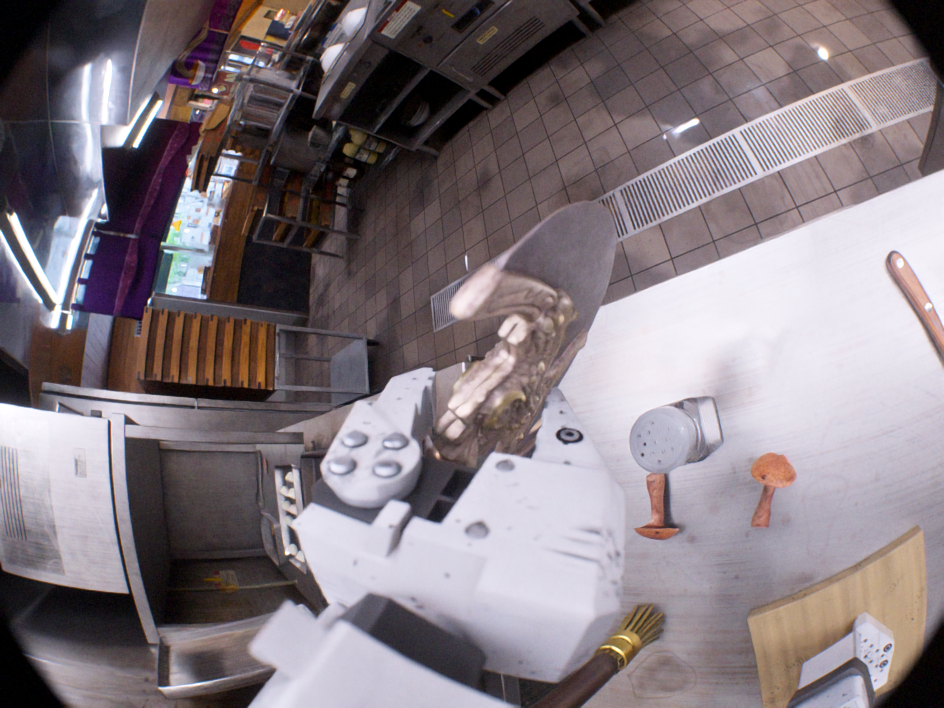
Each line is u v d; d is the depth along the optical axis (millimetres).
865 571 110
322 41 1580
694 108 931
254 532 1474
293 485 1024
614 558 58
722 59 813
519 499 70
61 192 1130
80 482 488
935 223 91
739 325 236
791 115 667
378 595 51
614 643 212
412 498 76
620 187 1164
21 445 364
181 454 1342
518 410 132
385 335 2275
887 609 79
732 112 827
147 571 571
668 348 282
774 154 740
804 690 75
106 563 465
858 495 142
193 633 459
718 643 194
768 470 186
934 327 98
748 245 833
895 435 125
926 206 96
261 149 2060
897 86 297
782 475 177
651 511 260
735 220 861
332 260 3196
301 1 4563
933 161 138
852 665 56
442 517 78
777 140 724
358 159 2318
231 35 3706
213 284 2905
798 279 199
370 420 92
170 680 285
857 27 321
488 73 1454
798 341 198
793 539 176
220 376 1578
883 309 141
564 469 79
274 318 3420
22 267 839
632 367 306
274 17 4050
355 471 73
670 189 1021
